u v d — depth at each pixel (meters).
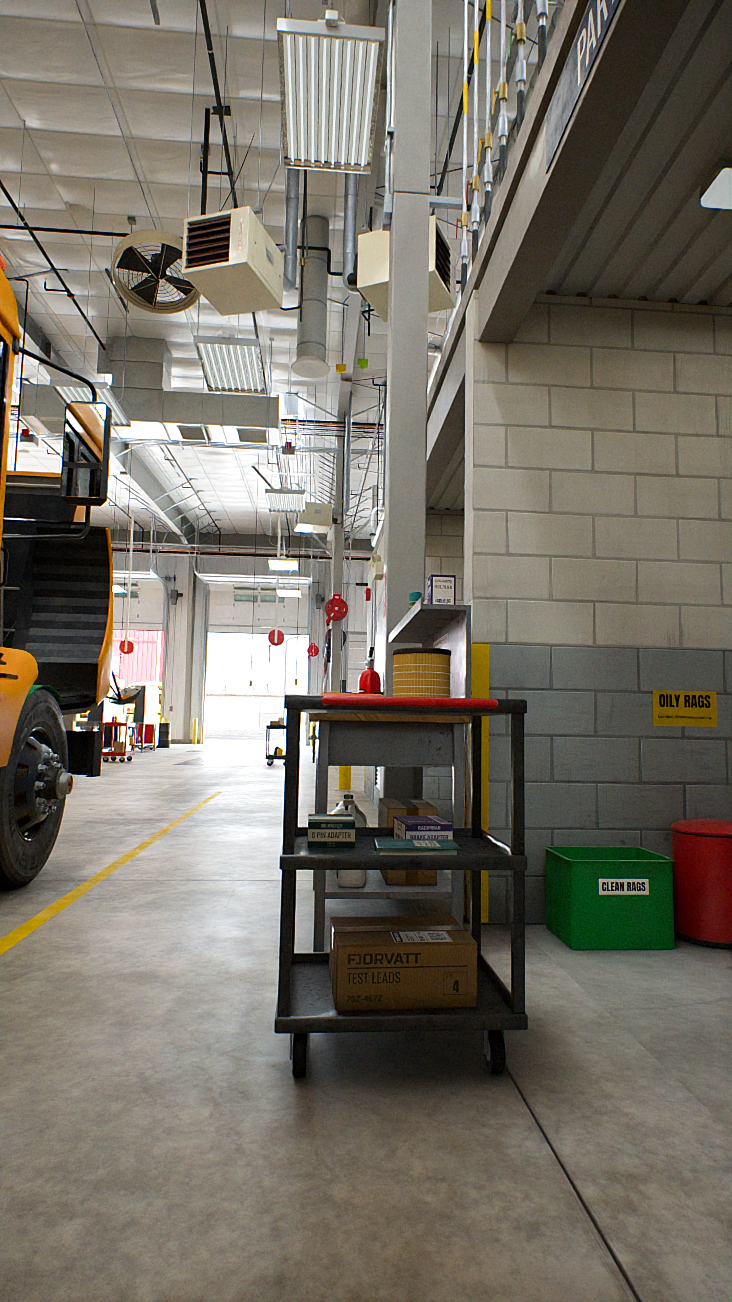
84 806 7.626
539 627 3.438
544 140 2.551
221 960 2.717
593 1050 2.007
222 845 5.313
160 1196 1.354
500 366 3.550
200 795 9.035
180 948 2.854
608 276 3.457
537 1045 2.033
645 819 3.390
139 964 2.656
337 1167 1.453
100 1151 1.493
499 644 3.416
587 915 2.935
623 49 2.015
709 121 2.571
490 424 3.518
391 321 4.419
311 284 10.253
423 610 2.985
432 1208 1.334
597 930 2.932
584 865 2.954
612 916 2.943
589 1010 2.294
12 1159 1.460
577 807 3.368
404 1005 1.901
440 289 6.692
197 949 2.845
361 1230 1.272
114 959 2.707
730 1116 1.673
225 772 13.507
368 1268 1.183
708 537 3.551
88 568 5.118
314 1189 1.383
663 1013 2.281
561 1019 2.219
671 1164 1.483
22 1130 1.564
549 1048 2.015
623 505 3.532
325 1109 1.672
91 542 5.041
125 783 10.635
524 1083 1.812
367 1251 1.221
